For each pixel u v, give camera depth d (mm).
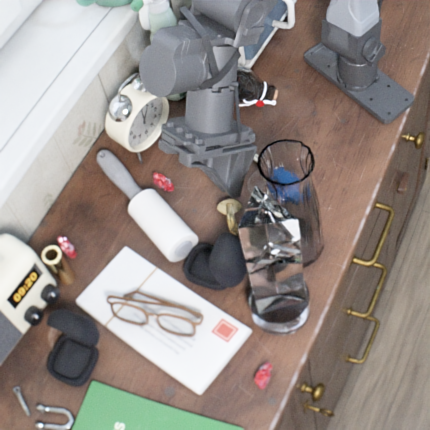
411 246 1886
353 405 1568
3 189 870
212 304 908
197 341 856
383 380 1611
